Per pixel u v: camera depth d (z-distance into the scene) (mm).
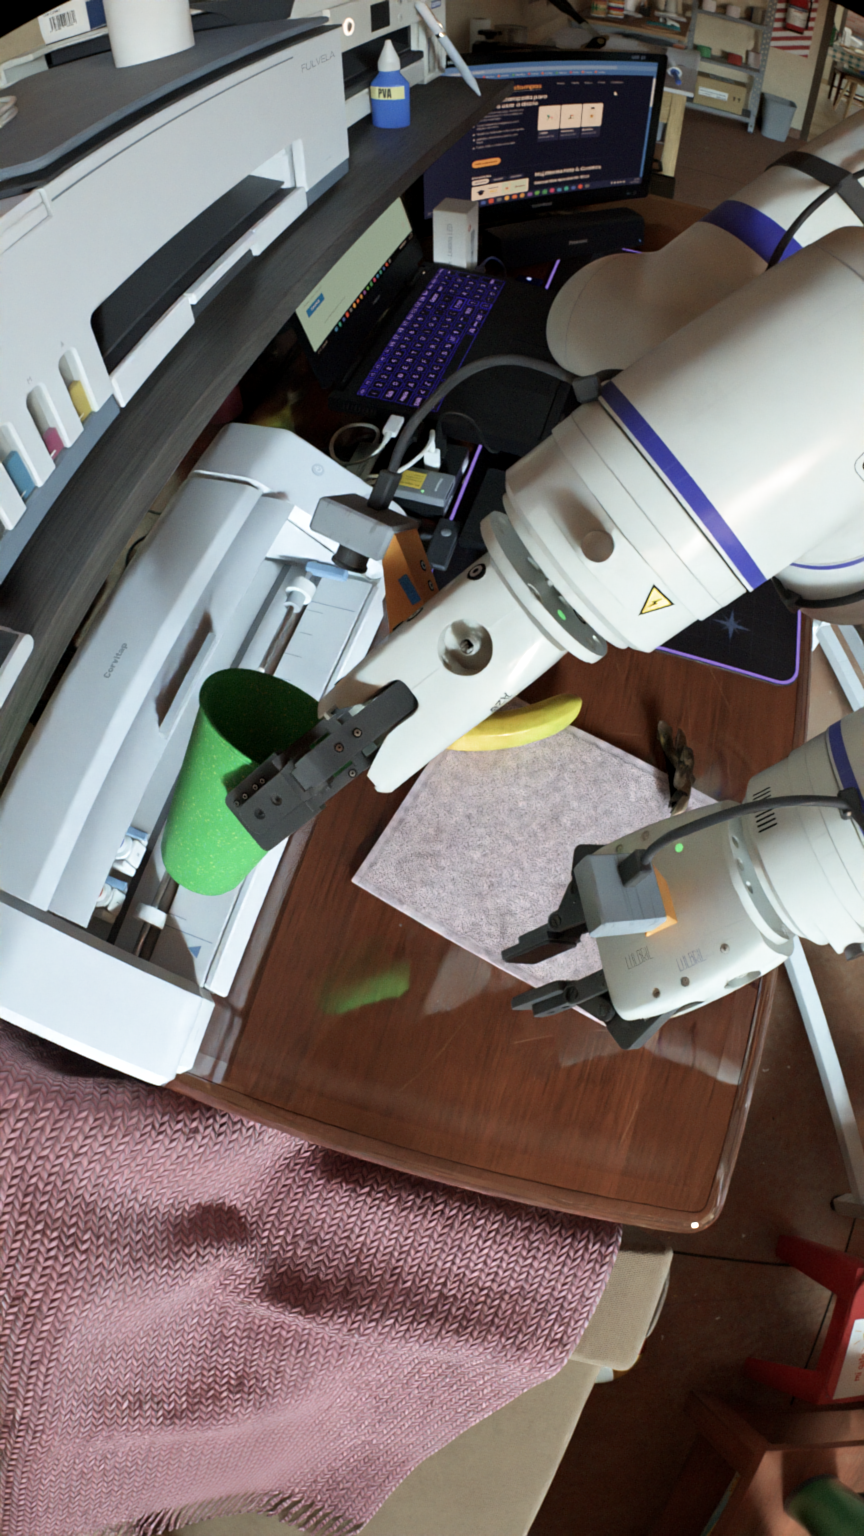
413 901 669
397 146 483
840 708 1616
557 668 763
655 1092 609
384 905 673
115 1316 514
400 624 317
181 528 633
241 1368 614
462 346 890
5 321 224
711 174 2859
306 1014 636
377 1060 621
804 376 217
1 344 229
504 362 282
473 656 301
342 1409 674
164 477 334
